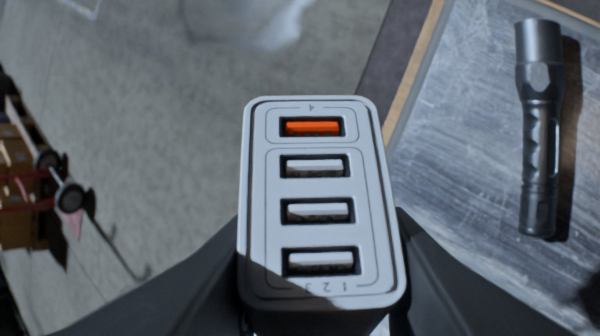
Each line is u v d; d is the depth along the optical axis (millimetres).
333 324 75
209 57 1515
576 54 222
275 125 87
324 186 79
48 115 2569
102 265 2120
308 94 1262
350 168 82
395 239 73
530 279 245
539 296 241
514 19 244
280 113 88
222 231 78
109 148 1991
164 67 1685
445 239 281
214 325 59
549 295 237
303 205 77
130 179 1872
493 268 261
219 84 1486
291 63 1295
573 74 224
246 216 76
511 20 246
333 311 67
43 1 2757
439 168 283
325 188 79
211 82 1511
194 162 1581
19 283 3436
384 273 70
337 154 84
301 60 1272
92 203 2144
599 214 218
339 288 68
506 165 255
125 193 1907
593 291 218
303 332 79
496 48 254
